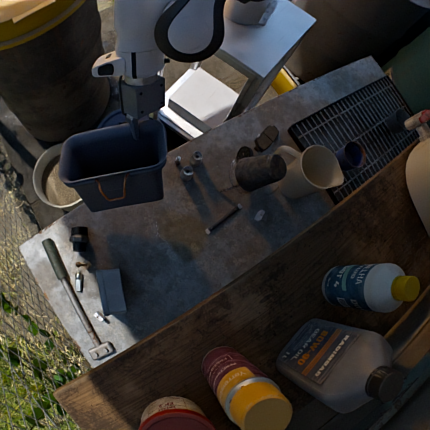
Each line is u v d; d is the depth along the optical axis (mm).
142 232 793
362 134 929
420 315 598
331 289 488
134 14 443
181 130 1629
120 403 440
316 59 1530
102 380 442
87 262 733
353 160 895
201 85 1565
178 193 822
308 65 1605
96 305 746
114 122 1344
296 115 918
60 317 724
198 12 385
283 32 941
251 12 868
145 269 781
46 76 1050
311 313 516
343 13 1155
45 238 746
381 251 558
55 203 1407
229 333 488
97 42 1188
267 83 1433
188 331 478
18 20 687
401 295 349
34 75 1005
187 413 381
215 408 465
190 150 844
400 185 590
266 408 279
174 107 1579
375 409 383
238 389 317
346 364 335
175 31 399
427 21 1331
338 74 979
